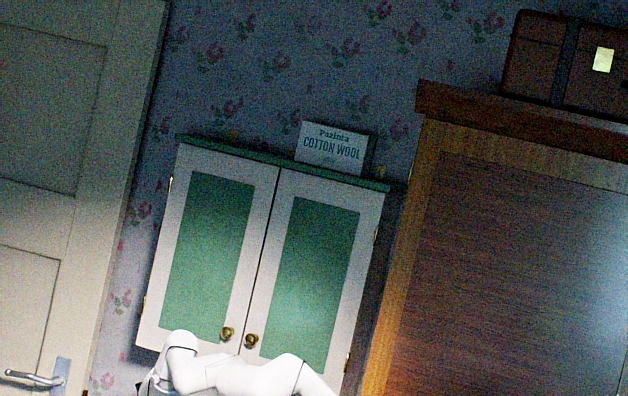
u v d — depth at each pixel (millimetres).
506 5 3808
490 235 3232
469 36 3835
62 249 4029
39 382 3984
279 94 3984
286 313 3798
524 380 3212
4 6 4064
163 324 3895
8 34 4080
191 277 3872
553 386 3194
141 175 4100
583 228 3175
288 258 3796
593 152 3166
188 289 3875
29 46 4065
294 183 3794
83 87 4027
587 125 3145
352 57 3926
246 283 3832
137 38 3968
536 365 3204
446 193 3260
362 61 3918
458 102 3230
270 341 3810
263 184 3818
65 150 4042
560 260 3189
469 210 3246
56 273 4053
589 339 3172
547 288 3197
